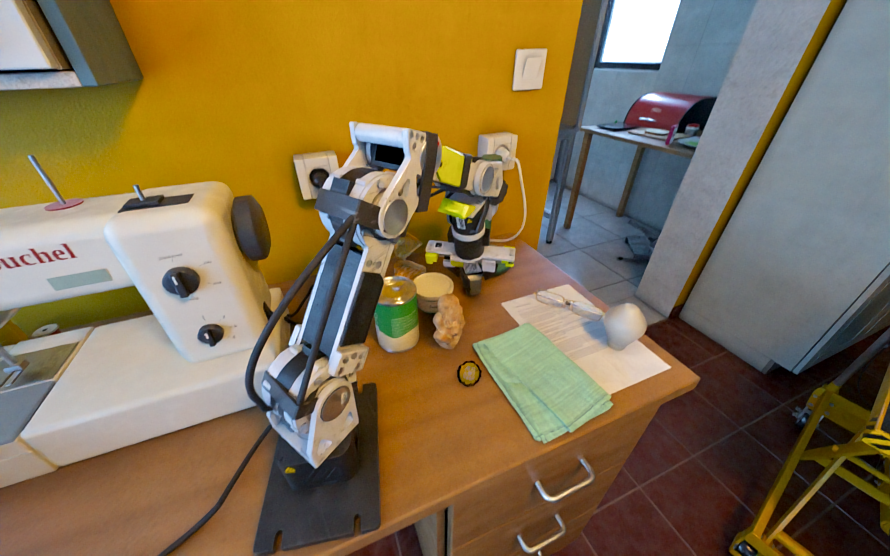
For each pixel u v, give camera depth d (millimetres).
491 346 532
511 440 418
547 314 616
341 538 335
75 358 449
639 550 902
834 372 1379
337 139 661
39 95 480
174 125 555
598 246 2297
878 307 1201
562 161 2034
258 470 393
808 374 1373
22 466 376
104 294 648
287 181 667
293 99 599
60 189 543
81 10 385
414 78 656
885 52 933
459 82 693
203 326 405
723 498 1002
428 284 623
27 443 369
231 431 435
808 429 1030
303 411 293
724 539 918
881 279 1029
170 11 486
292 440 348
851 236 1067
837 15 1010
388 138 308
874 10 935
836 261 1111
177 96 537
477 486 381
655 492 1019
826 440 1143
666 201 2379
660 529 940
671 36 2120
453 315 515
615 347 535
